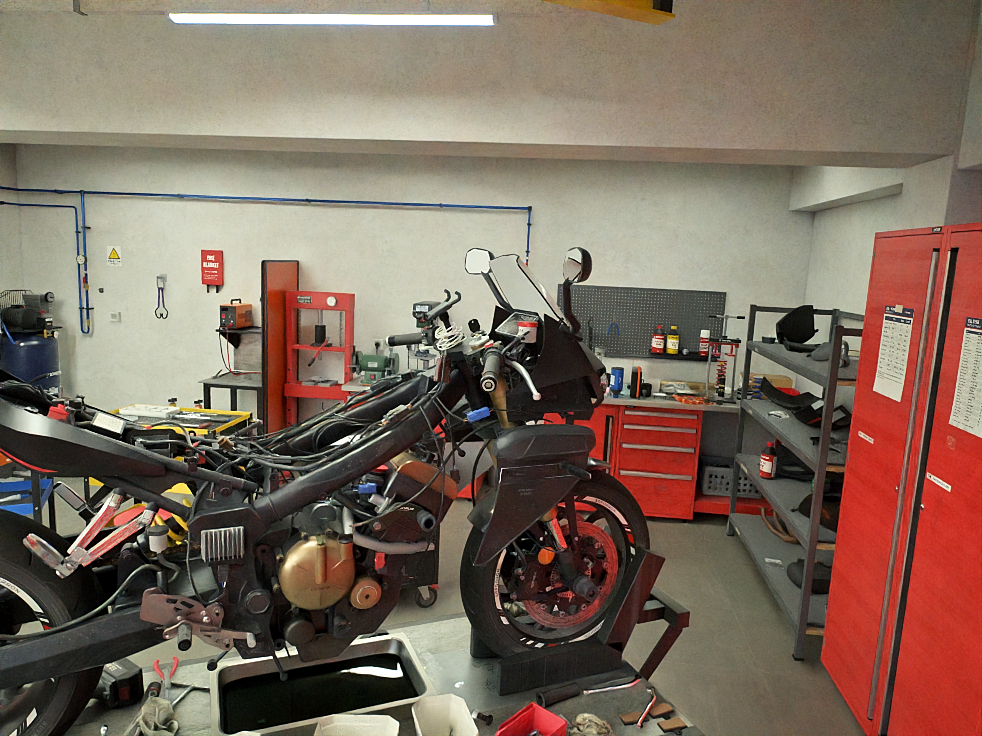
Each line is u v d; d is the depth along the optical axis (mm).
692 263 5432
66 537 1584
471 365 1682
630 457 5073
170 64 3277
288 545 1538
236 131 3286
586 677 1983
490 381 1411
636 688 1942
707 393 5069
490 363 1500
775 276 5371
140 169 5866
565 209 5489
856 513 3017
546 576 1985
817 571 3743
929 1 2853
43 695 1456
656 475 5038
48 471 1350
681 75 3011
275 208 5774
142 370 6139
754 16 2941
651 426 4994
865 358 3026
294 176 5714
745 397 4756
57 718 1462
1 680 1350
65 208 6000
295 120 3244
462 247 5633
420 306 5263
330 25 3160
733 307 5444
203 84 3272
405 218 5654
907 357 2645
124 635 1427
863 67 2919
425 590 3685
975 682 2091
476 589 1856
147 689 1794
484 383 1414
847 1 2890
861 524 2960
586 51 3043
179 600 1432
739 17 2949
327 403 5974
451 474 1691
